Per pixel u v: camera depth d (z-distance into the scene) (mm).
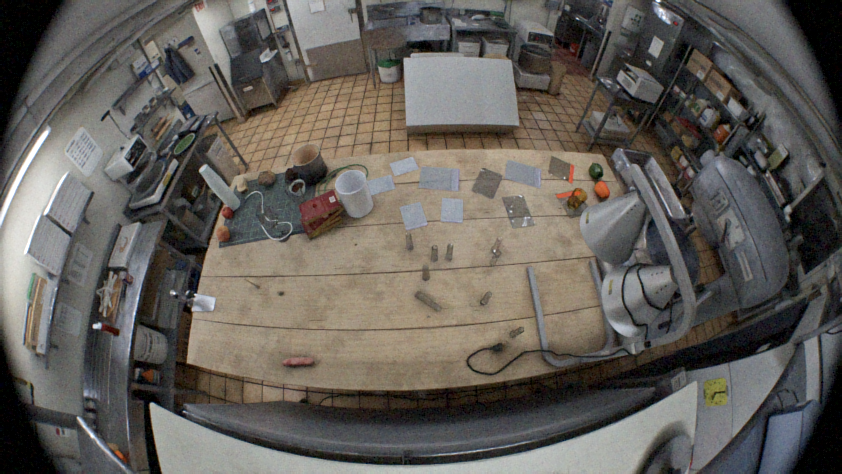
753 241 302
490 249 1108
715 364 572
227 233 1127
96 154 851
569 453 501
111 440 459
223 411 708
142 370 1099
